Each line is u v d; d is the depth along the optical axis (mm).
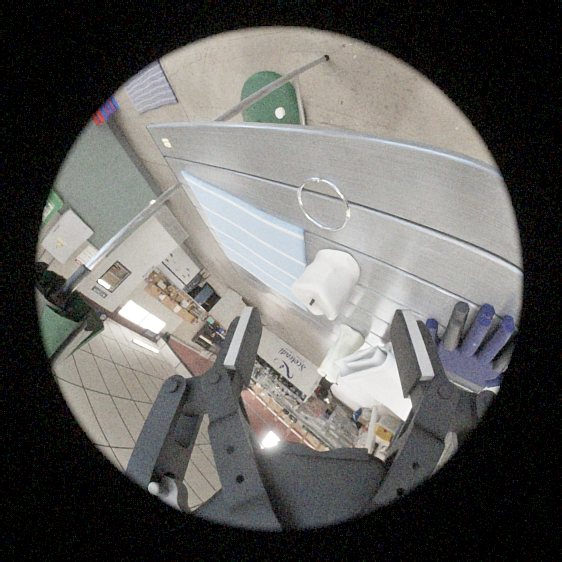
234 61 864
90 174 2402
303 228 304
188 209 3040
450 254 180
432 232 179
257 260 522
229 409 78
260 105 883
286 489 57
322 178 215
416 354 84
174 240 4086
